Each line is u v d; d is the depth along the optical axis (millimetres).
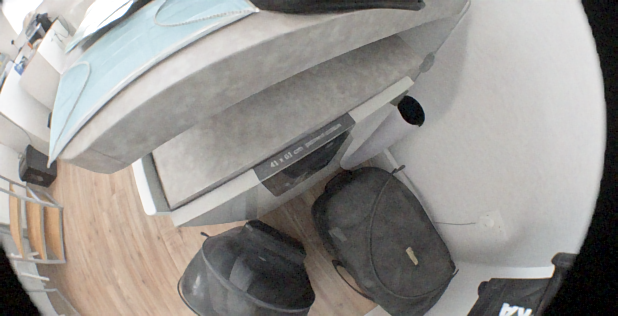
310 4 84
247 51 84
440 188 493
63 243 442
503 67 193
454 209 449
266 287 271
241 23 90
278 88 230
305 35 96
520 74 159
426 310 303
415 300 320
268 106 219
